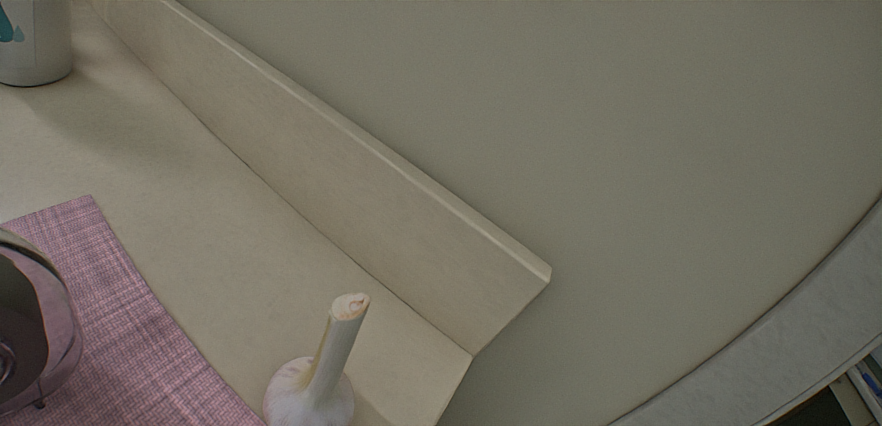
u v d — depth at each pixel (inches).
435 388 6.46
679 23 4.31
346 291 7.35
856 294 3.81
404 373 6.42
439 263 7.03
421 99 6.75
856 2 2.79
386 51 6.71
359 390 5.72
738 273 5.04
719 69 4.26
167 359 4.35
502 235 6.57
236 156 8.96
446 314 7.41
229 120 8.62
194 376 4.41
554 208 6.31
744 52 3.98
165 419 3.72
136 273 5.03
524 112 5.97
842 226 3.88
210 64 8.31
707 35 4.17
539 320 7.25
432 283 7.28
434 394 6.34
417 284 7.48
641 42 4.69
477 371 8.56
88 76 8.13
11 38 5.30
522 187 6.46
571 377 7.36
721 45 4.12
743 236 4.84
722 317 5.39
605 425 7.38
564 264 6.58
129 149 7.06
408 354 6.82
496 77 5.96
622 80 5.04
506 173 6.51
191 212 6.78
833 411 51.38
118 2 10.09
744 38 3.91
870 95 3.11
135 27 9.85
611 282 6.25
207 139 8.88
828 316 4.16
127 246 5.36
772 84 3.91
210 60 8.26
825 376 4.41
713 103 4.48
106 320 4.18
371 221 7.45
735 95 4.26
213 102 8.74
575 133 5.69
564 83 5.48
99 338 3.93
